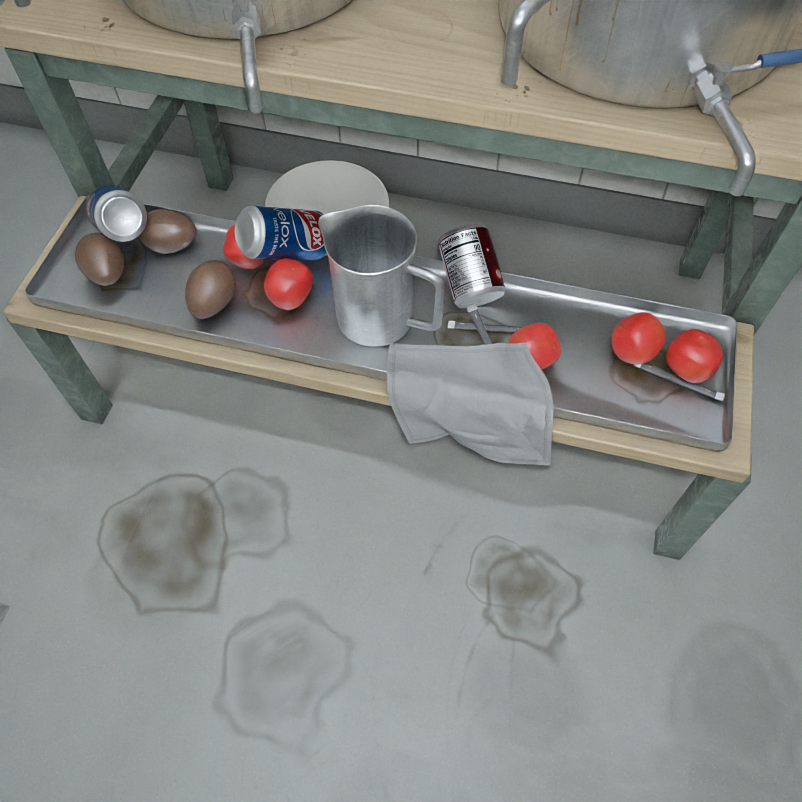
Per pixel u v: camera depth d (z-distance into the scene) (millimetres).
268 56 853
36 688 1035
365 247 940
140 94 1477
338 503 1176
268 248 929
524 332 900
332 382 936
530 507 1172
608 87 790
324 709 1021
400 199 1517
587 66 782
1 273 1418
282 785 973
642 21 722
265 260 1035
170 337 972
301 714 1018
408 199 1517
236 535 1149
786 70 839
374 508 1172
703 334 899
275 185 1282
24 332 1039
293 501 1178
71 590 1106
